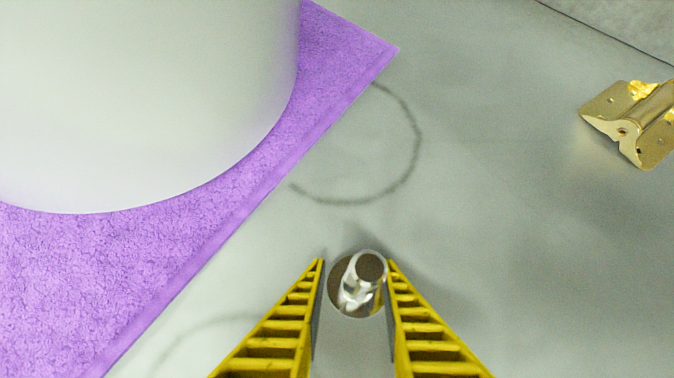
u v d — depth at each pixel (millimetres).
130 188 158
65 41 86
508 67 266
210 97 137
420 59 261
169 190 174
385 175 214
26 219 179
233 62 133
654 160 234
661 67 281
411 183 213
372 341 171
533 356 174
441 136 231
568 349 177
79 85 98
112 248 176
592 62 276
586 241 205
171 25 100
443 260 193
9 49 81
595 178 226
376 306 166
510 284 190
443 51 267
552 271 195
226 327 168
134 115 119
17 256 170
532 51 276
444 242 197
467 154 226
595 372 173
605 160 233
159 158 147
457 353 103
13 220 178
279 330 113
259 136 195
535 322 182
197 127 145
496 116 243
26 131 106
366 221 199
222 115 151
